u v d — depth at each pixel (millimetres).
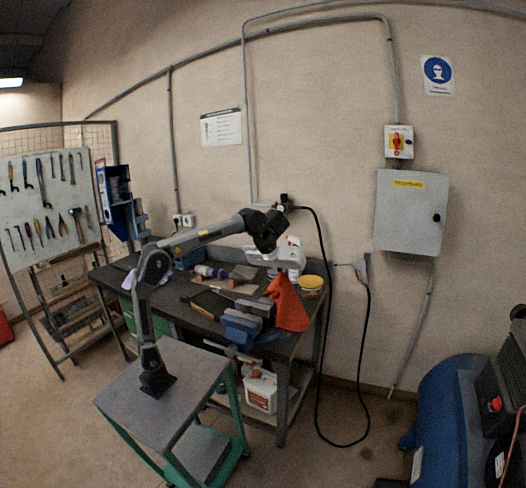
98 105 1765
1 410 887
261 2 875
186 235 558
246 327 682
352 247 1134
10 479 452
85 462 806
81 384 1393
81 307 1794
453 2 463
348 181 1043
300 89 992
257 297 1103
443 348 1020
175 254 539
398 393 1234
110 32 1421
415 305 1051
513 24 341
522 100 490
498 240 750
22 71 2781
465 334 936
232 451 883
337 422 1174
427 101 744
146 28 1244
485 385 526
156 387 575
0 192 951
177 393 586
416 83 737
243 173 1291
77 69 1819
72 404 1193
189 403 555
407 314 1085
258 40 977
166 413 516
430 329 1038
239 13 950
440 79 673
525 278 697
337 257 1189
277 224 683
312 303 1025
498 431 359
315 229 1200
